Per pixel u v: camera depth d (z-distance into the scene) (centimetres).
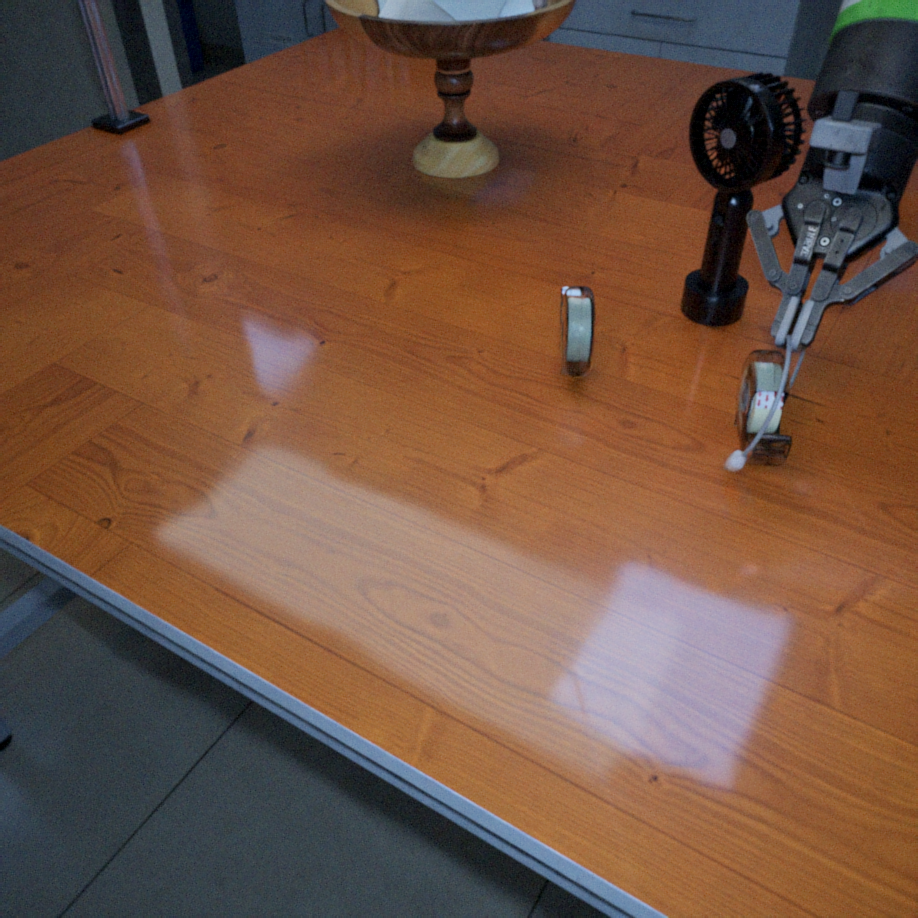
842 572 57.1
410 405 72.2
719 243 76.3
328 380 75.3
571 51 148.0
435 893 126.1
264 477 65.7
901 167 59.8
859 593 55.8
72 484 65.6
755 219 64.9
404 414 71.3
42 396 74.4
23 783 140.9
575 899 125.0
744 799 45.4
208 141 119.6
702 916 41.0
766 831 44.0
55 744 146.2
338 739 50.8
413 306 84.5
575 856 43.3
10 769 142.8
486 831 49.4
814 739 47.9
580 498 63.1
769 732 48.3
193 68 427.6
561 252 92.3
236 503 63.6
